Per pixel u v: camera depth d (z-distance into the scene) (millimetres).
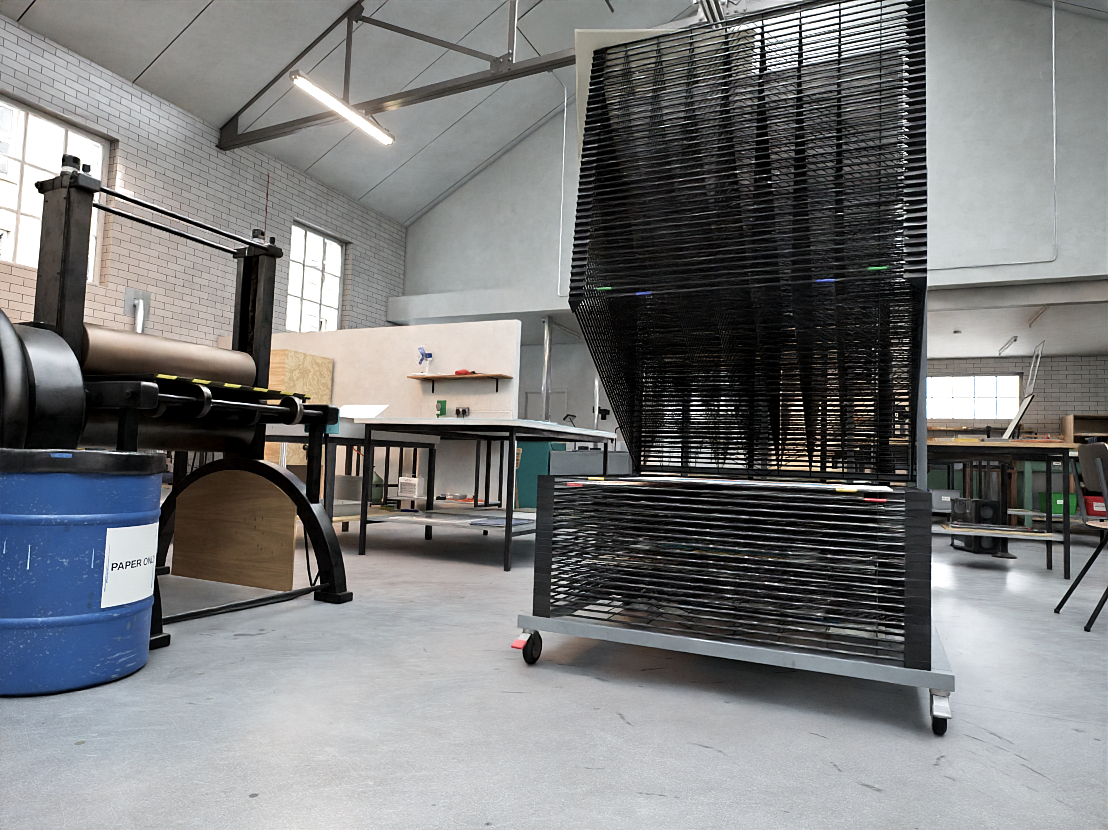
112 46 7580
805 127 2375
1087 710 1967
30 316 7100
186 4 7499
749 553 2173
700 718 1796
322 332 8367
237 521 3277
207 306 8976
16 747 1481
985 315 10256
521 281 11696
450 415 7530
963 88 9152
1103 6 8374
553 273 11457
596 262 2661
